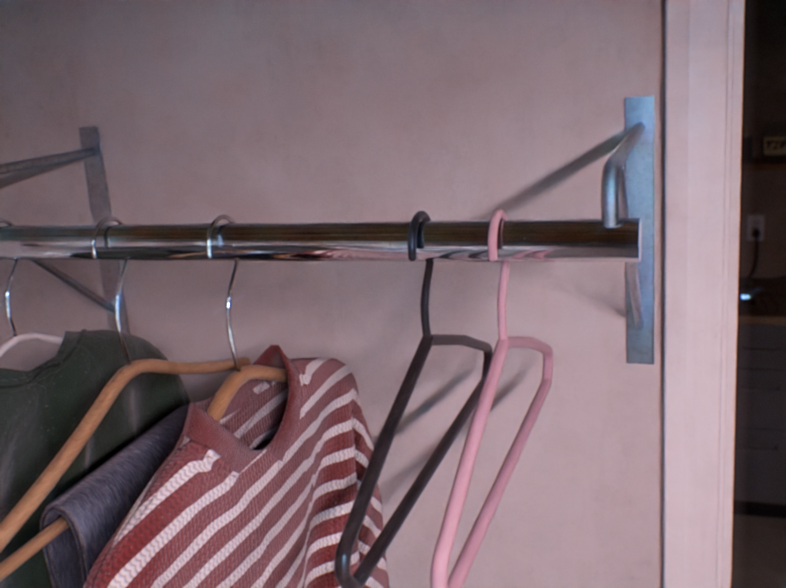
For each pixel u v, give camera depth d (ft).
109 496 2.436
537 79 3.023
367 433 3.276
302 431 2.736
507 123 3.093
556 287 3.186
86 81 3.596
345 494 3.067
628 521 3.327
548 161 3.081
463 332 3.346
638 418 3.212
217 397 2.389
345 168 3.331
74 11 3.531
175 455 2.192
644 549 3.335
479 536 1.951
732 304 3.167
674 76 2.832
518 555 3.513
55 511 2.324
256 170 3.452
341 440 3.056
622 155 2.172
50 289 3.926
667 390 3.099
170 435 2.744
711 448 3.123
